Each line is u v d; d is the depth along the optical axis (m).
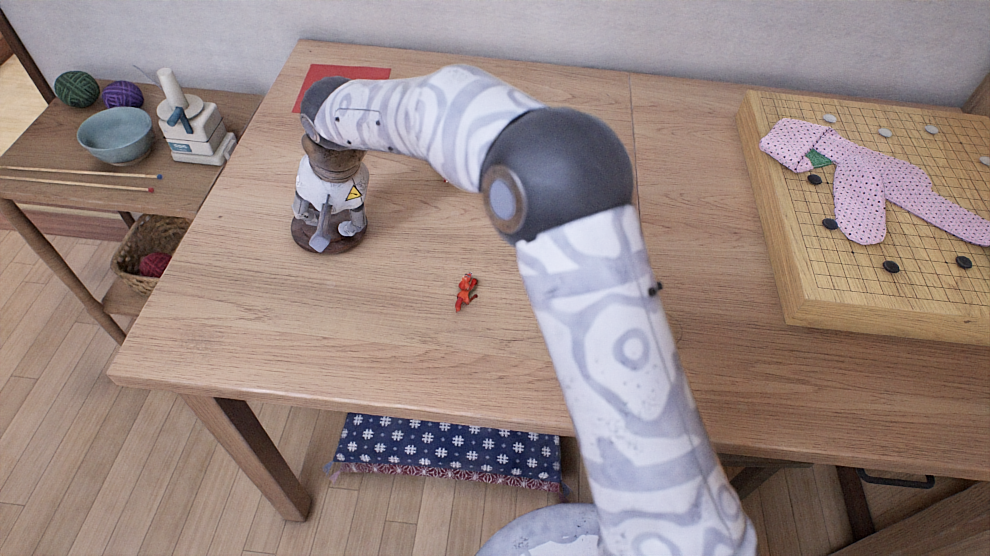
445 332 0.781
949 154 0.979
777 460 1.028
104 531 1.300
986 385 0.777
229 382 0.719
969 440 0.726
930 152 0.979
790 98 1.052
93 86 1.232
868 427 0.730
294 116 1.041
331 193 0.696
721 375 0.764
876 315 0.784
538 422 0.712
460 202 0.932
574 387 0.354
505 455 1.316
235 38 1.230
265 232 0.871
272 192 0.923
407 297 0.813
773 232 0.890
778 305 0.841
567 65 1.210
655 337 0.344
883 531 1.161
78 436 1.428
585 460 0.370
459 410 0.714
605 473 0.352
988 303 0.783
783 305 0.833
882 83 1.175
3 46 2.325
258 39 1.227
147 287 1.420
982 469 0.705
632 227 0.346
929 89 1.175
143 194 1.105
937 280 0.803
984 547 1.028
